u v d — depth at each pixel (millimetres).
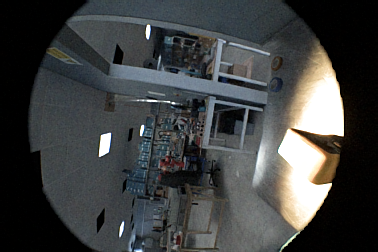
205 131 1865
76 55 1015
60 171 1979
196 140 2098
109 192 4302
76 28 1787
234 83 2386
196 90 1719
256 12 416
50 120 1685
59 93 1787
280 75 530
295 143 205
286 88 491
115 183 4824
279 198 441
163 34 9183
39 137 1498
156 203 10813
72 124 2203
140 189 4826
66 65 1306
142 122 8194
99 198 3565
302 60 419
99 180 3503
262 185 544
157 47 9005
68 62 1197
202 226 3666
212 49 1857
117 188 5107
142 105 7521
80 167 2569
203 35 628
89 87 2543
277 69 545
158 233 10923
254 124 2124
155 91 2224
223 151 3164
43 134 1573
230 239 2145
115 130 4258
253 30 513
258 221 1615
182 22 542
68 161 2183
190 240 4594
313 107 369
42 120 1526
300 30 411
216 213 2941
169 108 10651
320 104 345
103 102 3225
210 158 4014
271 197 480
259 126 1989
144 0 436
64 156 2069
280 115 509
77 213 2476
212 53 1862
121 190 5669
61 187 2002
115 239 5188
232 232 2143
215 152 3677
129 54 4339
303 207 338
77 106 2274
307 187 345
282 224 1238
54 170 1831
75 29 1769
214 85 1735
